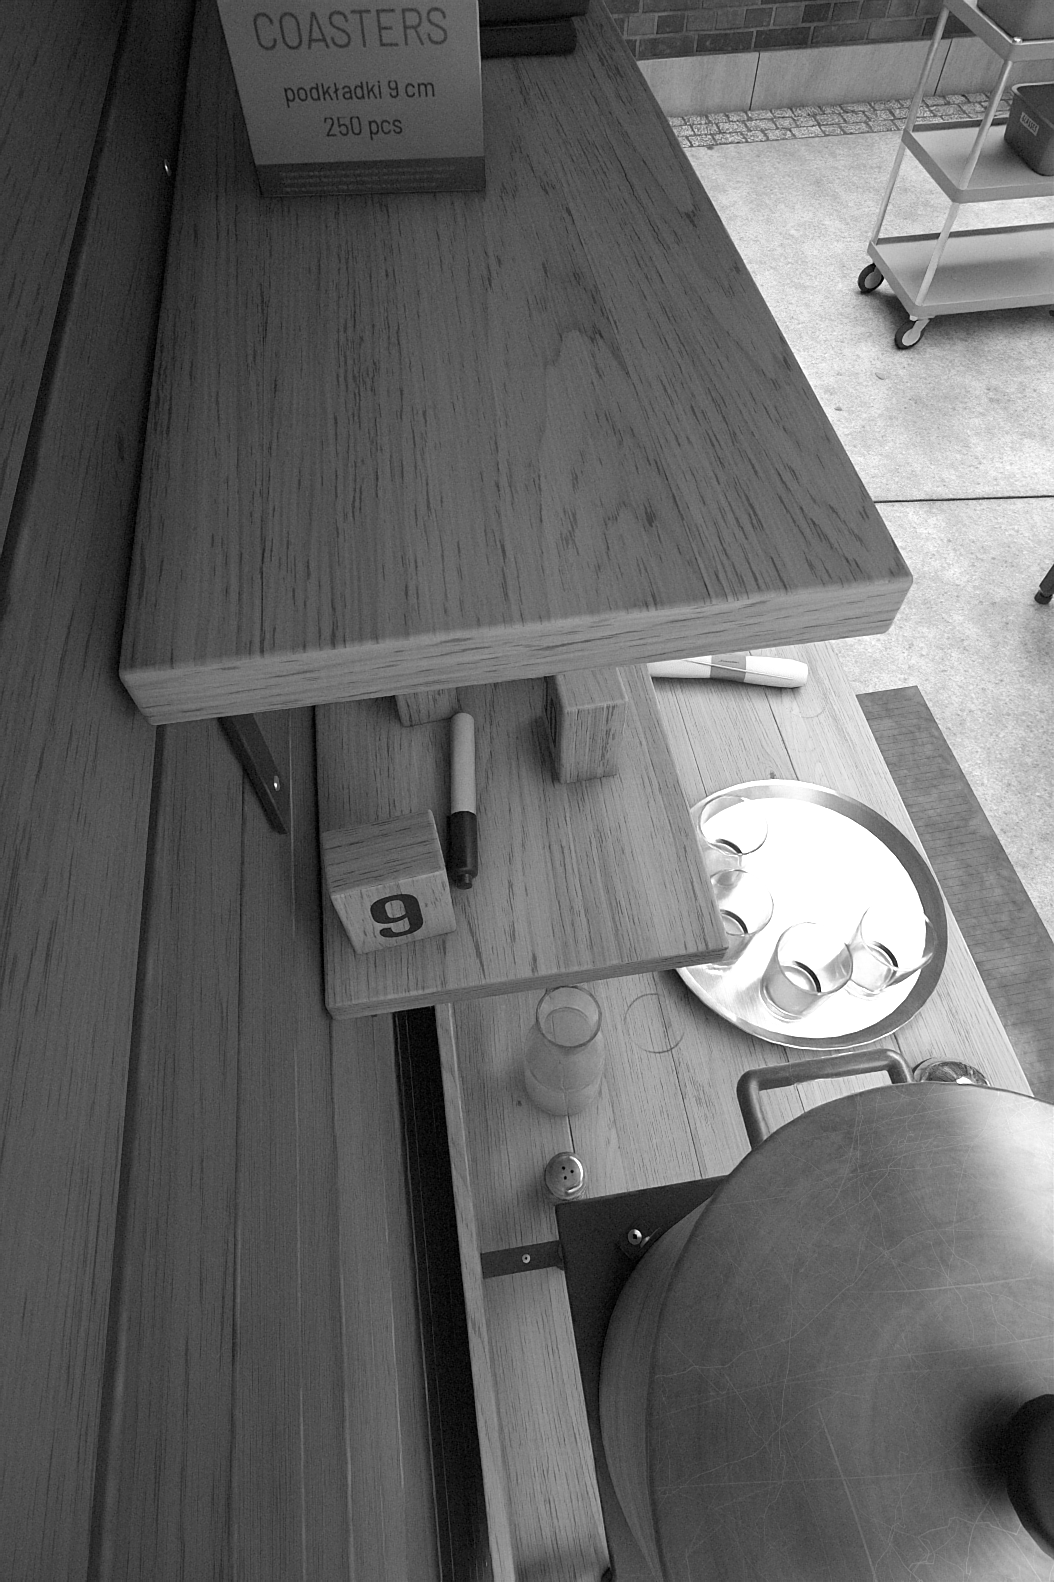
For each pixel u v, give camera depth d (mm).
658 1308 330
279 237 393
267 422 323
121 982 244
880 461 2783
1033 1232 293
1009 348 3099
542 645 278
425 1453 717
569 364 341
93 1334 202
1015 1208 298
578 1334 538
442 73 374
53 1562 174
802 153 3881
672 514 296
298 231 396
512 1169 839
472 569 283
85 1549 186
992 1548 248
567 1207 575
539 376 337
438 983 532
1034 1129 317
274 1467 317
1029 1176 305
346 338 351
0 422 216
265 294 369
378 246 388
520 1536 696
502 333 352
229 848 368
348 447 316
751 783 1041
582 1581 682
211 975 321
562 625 272
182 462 312
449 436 318
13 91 252
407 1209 817
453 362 342
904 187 3713
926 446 2820
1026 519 2638
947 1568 246
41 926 203
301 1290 392
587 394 331
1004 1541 249
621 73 482
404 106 384
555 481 305
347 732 631
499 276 375
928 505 2674
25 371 235
